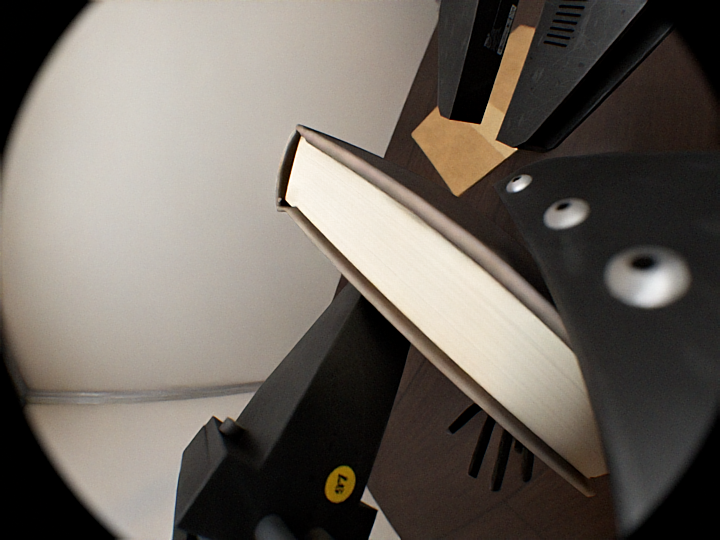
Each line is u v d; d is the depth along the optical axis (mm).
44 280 164
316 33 276
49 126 120
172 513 167
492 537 152
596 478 109
